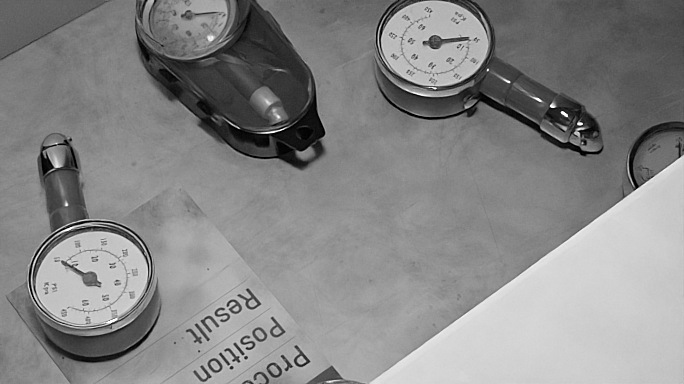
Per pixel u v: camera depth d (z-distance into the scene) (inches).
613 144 36.90
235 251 35.96
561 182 36.50
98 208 36.63
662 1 38.64
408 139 37.15
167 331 35.14
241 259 35.86
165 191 36.71
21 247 36.24
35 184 36.97
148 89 38.02
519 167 36.72
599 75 37.75
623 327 6.45
